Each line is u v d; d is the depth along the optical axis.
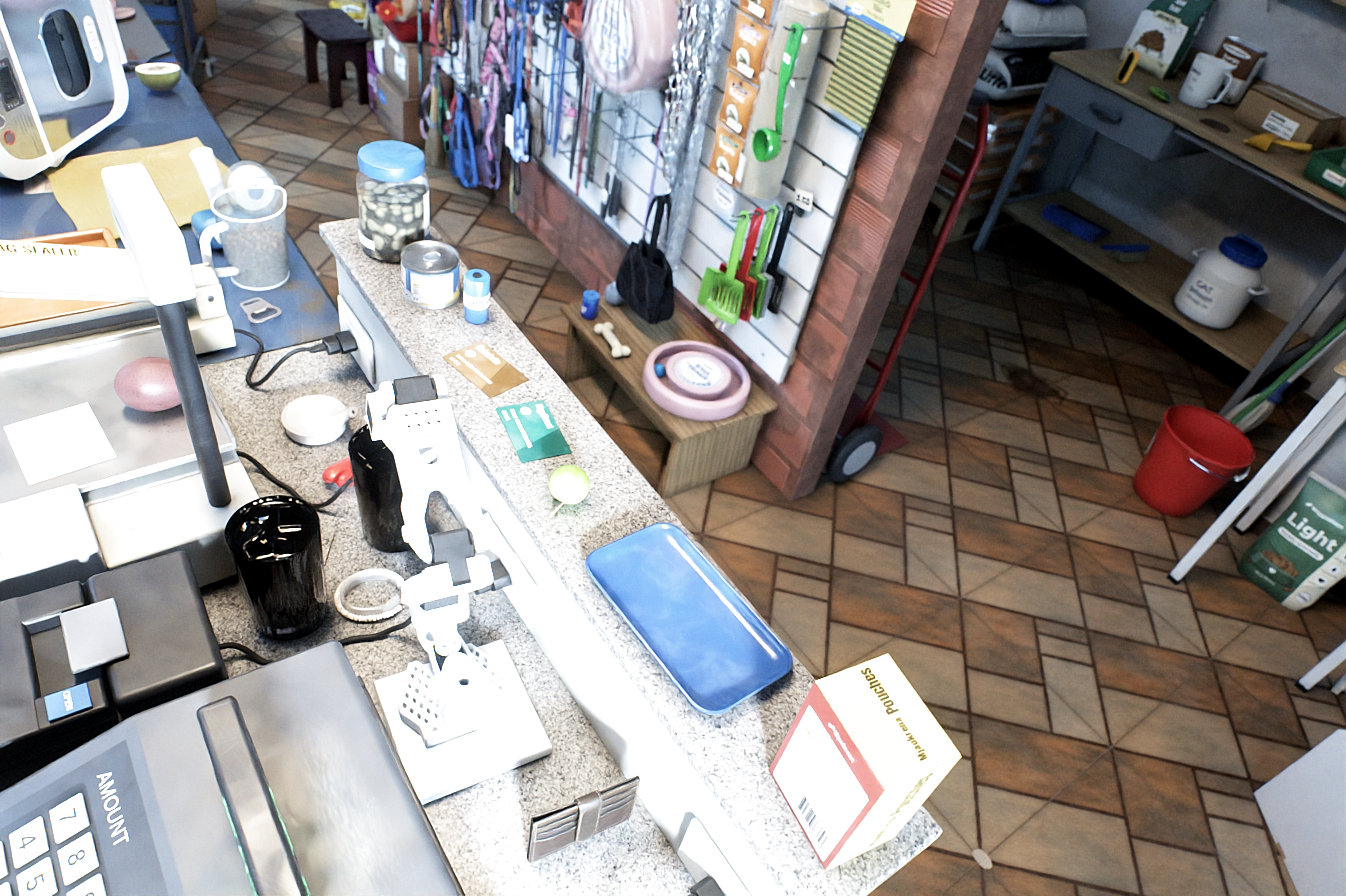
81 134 1.448
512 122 2.893
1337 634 2.522
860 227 1.983
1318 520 2.415
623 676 0.780
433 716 0.827
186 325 0.742
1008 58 3.509
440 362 0.957
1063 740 2.084
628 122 2.514
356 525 1.011
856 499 2.564
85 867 0.550
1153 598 2.492
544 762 0.847
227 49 3.997
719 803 0.666
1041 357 3.328
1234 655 2.387
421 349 0.967
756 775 0.674
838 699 0.583
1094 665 2.271
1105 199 3.912
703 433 2.263
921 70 1.730
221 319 1.152
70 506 0.809
